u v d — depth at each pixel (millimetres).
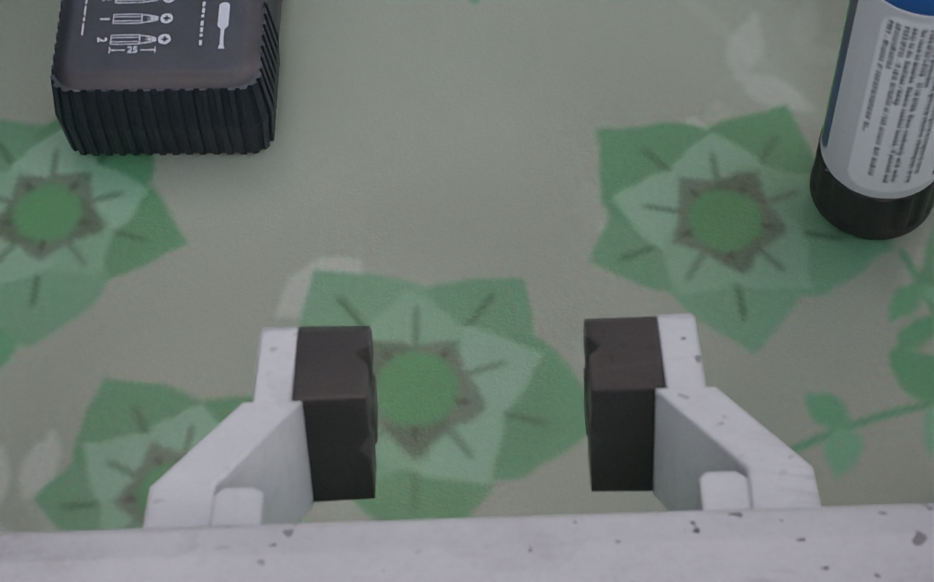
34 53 450
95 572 221
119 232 425
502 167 430
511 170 430
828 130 403
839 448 393
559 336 408
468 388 403
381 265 418
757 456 243
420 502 390
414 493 391
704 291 413
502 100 440
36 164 435
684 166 429
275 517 258
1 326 414
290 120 439
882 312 409
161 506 240
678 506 261
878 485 389
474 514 388
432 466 394
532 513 388
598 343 263
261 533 226
